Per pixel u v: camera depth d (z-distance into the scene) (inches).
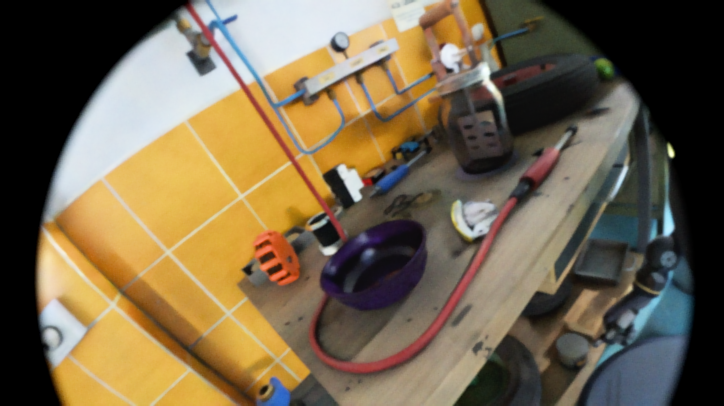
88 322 18.01
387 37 30.51
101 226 20.22
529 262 11.46
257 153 25.97
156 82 20.18
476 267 12.39
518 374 30.29
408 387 9.89
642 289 19.37
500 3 33.99
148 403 21.44
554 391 30.14
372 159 33.11
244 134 24.93
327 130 29.28
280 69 25.20
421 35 32.98
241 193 26.00
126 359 19.97
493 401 29.98
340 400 10.85
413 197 21.63
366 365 11.03
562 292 35.99
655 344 25.44
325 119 28.88
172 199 22.87
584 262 40.48
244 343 29.22
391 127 33.60
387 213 21.92
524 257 11.81
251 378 30.45
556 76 18.52
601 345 30.94
